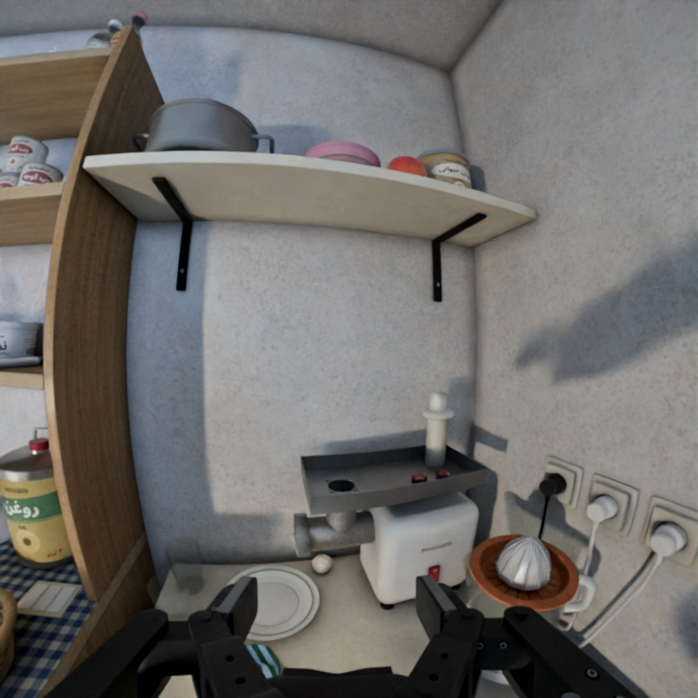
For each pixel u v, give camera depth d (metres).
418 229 0.590
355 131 0.617
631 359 0.311
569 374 0.420
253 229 0.558
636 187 0.283
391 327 0.627
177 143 0.328
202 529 0.515
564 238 0.424
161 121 0.331
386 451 0.556
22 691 0.127
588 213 0.370
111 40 0.333
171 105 0.327
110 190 0.359
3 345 0.321
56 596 0.250
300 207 0.496
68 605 0.244
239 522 0.536
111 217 0.395
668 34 0.183
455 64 0.665
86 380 0.352
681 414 0.235
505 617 0.066
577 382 0.402
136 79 0.357
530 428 0.497
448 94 0.694
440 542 0.417
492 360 0.624
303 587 0.449
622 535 0.277
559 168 0.412
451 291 0.667
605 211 0.339
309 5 0.494
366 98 0.627
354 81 0.620
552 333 0.460
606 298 0.352
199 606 0.373
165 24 0.484
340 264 0.602
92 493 0.329
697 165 0.200
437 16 0.509
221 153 0.337
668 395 0.254
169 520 0.497
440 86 0.689
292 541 0.562
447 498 0.477
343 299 0.602
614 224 0.327
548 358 0.468
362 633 0.351
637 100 0.248
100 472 0.362
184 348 0.522
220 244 0.541
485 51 0.534
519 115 0.480
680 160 0.217
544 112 0.416
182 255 0.516
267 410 0.560
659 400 0.265
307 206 0.492
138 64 0.346
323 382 0.589
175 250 0.518
